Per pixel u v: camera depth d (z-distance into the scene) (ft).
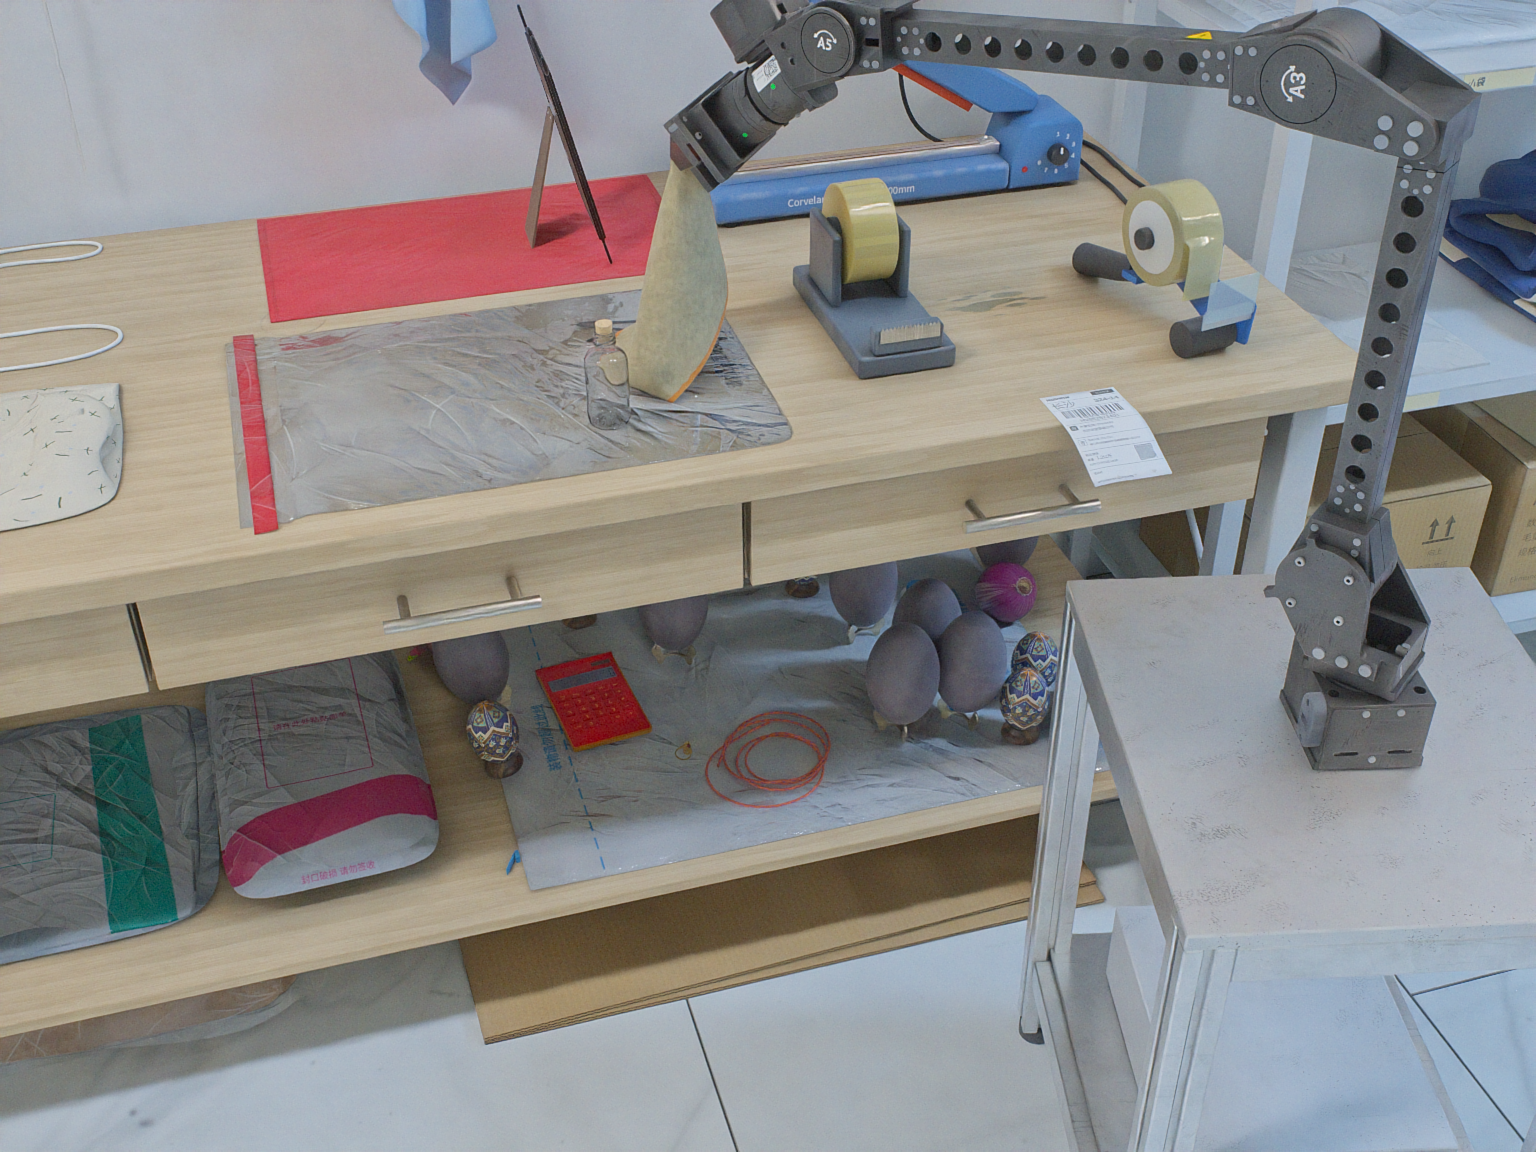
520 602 4.927
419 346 5.636
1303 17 3.882
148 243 6.305
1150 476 5.101
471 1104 6.168
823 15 4.532
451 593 5.006
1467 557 7.815
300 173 6.520
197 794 6.509
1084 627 5.120
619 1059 6.329
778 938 6.736
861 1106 6.156
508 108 6.612
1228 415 5.386
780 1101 6.174
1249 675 4.931
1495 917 4.164
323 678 6.761
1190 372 5.478
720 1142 6.033
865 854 7.114
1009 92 6.490
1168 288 5.973
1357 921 4.155
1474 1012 6.496
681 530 5.118
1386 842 4.375
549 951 6.686
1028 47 4.420
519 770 6.645
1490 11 6.494
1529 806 4.482
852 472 5.091
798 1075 6.268
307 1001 6.558
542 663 7.190
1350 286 7.656
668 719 6.891
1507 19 6.413
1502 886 4.248
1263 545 5.919
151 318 5.811
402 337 5.686
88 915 5.983
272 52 6.248
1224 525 7.000
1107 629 5.111
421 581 4.954
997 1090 6.211
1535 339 7.274
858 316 5.633
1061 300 5.900
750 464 5.031
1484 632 5.093
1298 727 4.605
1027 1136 6.050
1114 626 5.123
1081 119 7.353
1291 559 4.436
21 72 6.042
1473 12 6.483
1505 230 7.662
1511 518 7.753
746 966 6.620
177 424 5.232
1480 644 5.046
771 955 6.665
